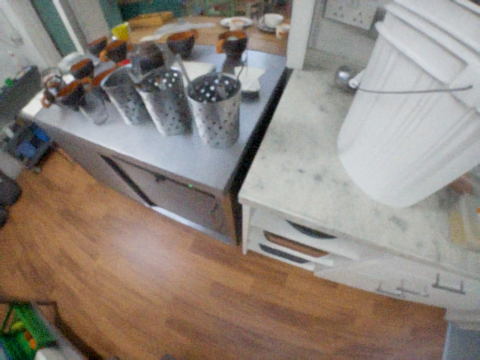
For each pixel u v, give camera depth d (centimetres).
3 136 113.9
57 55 118.3
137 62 38.4
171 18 96.8
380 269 49.7
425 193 27.4
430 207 33.9
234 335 93.0
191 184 41.7
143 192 96.4
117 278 108.2
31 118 59.7
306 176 38.7
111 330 91.0
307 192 37.0
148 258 115.5
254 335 92.7
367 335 86.1
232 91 38.1
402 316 88.1
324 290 103.3
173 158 41.8
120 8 195.6
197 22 90.0
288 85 54.3
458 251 27.9
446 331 74.9
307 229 59.0
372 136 28.5
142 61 59.1
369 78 26.1
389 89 21.7
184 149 42.9
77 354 63.1
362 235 32.2
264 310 99.8
